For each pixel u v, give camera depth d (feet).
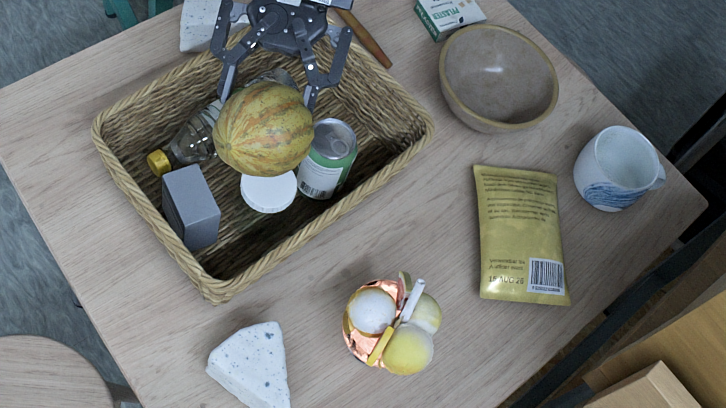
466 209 3.238
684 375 2.081
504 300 2.992
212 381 2.770
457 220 3.205
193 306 2.944
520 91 3.563
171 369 2.791
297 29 2.523
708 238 4.278
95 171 3.279
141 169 3.267
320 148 2.944
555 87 3.366
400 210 3.227
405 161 2.984
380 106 3.542
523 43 3.540
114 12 6.829
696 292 2.611
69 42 6.711
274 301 2.969
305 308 2.955
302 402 2.733
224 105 2.472
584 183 3.200
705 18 7.254
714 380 1.976
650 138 6.355
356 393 2.758
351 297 2.723
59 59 6.598
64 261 3.029
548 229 3.020
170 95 3.271
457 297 2.997
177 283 2.998
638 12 7.249
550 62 3.449
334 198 3.230
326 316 2.938
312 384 2.775
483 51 3.631
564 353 5.205
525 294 2.919
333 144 2.956
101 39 6.746
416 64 3.696
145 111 3.203
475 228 3.185
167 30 3.753
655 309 2.581
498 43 3.602
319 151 2.937
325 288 3.008
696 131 5.958
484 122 3.248
